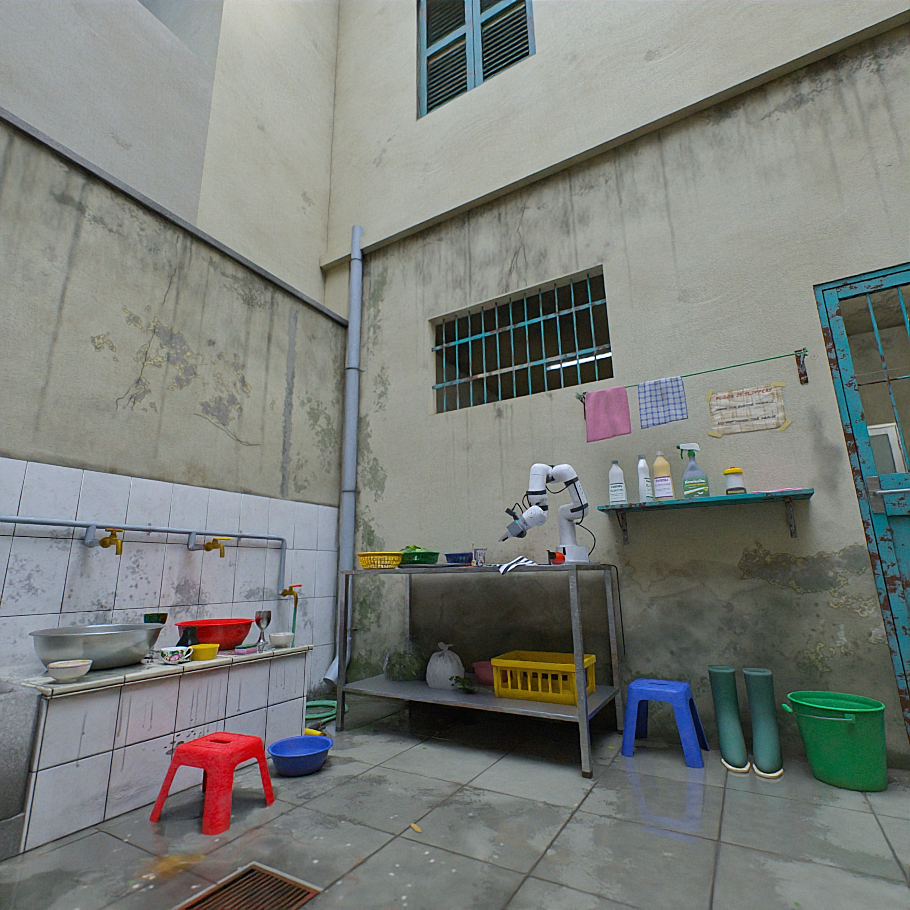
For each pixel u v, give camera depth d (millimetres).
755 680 1974
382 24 4372
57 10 2569
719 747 2093
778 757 1836
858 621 1976
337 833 1443
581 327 4511
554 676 2531
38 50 2467
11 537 1920
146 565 2335
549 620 2600
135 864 1302
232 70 3532
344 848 1362
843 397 2151
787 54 2481
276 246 3671
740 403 2342
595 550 2551
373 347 3648
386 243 3772
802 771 1832
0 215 2027
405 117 3971
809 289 2291
